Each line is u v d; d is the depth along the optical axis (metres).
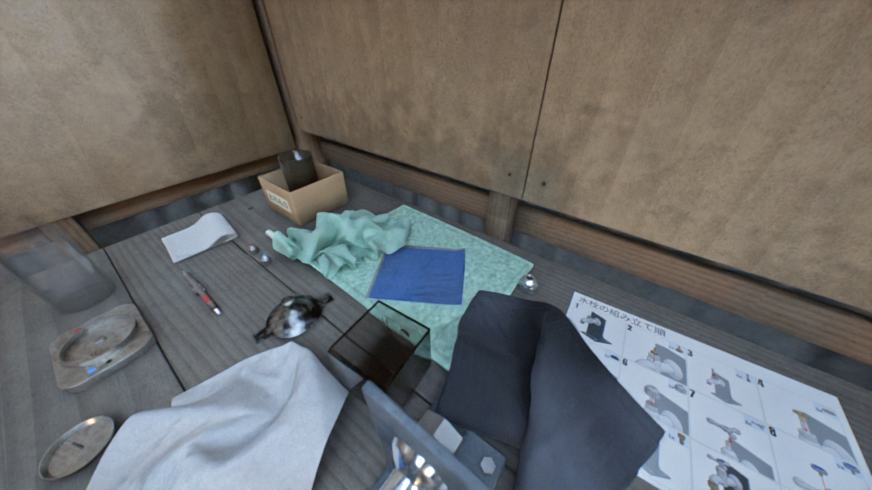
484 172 0.505
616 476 0.254
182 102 0.600
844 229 0.278
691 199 0.343
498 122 0.444
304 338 0.379
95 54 0.486
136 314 0.394
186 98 0.602
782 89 0.260
